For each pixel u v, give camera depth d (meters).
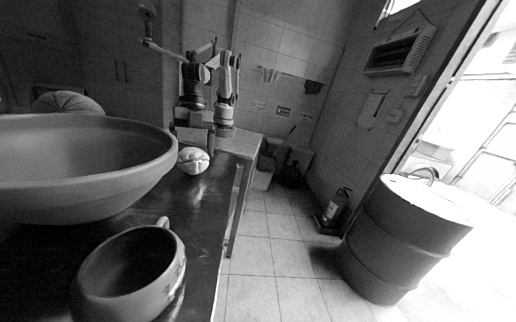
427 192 1.079
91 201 0.202
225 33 1.842
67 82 1.982
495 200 3.386
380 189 1.014
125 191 0.228
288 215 1.642
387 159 1.188
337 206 1.430
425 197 0.988
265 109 2.239
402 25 1.265
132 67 1.521
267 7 1.782
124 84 1.572
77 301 0.149
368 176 1.331
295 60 2.021
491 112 3.644
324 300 1.007
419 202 0.898
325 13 1.853
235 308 0.866
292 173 2.036
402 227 0.880
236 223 0.969
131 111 1.679
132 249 0.235
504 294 1.390
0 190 0.157
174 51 1.718
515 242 2.273
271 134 2.400
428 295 1.209
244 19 1.805
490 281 1.488
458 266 1.565
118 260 0.223
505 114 3.427
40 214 0.195
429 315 1.078
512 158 3.270
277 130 2.382
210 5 1.728
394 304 1.065
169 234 0.226
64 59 1.886
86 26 1.370
